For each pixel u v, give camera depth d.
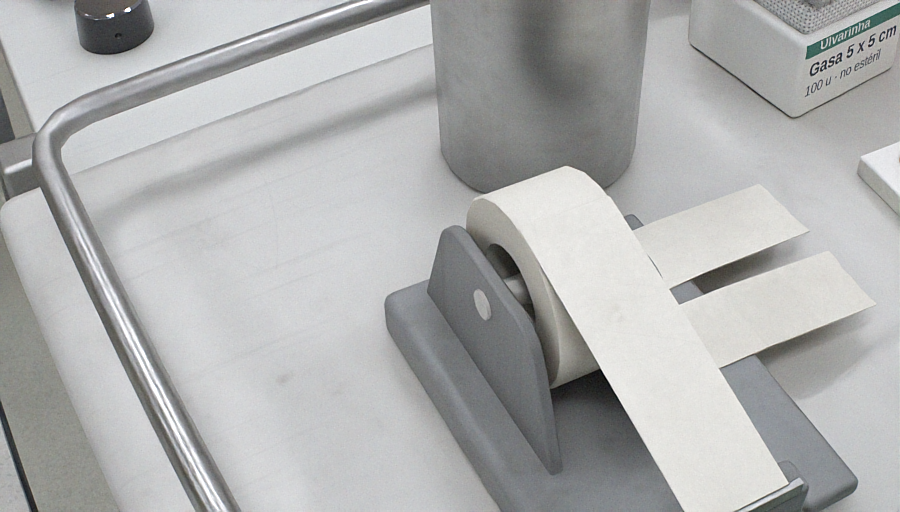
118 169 0.439
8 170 0.526
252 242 0.411
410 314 0.366
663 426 0.284
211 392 0.368
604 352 0.293
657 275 0.305
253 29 0.643
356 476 0.346
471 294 0.335
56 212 0.375
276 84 0.609
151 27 0.643
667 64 0.472
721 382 0.291
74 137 0.587
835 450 0.346
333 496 0.341
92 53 0.635
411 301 0.369
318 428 0.358
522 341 0.311
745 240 0.384
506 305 0.314
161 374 0.327
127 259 0.407
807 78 0.435
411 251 0.406
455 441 0.353
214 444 0.354
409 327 0.363
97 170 0.439
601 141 0.406
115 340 0.338
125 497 0.344
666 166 0.432
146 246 0.411
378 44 0.630
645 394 0.288
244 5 0.659
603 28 0.373
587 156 0.407
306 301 0.392
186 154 0.444
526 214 0.313
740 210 0.394
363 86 0.467
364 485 0.344
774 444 0.329
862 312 0.382
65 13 0.663
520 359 0.316
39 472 1.504
